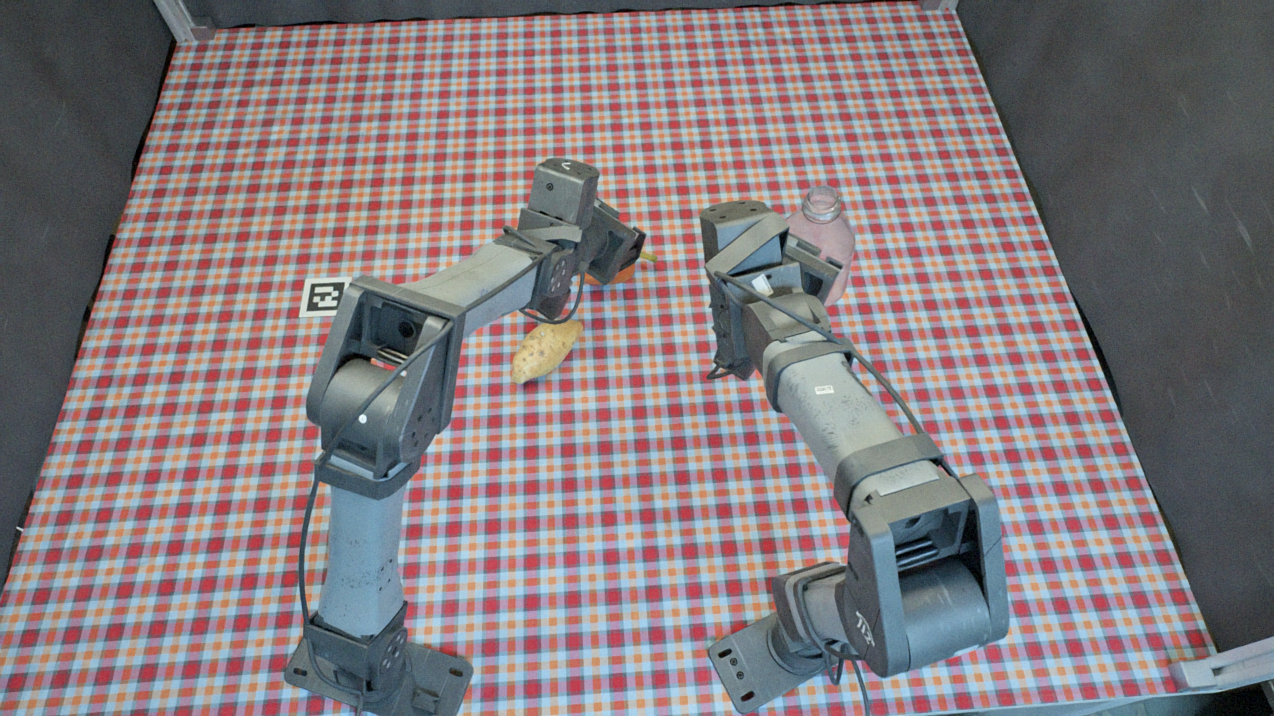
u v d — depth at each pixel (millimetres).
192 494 968
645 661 878
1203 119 864
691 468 990
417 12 1396
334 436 644
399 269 1136
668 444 1006
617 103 1302
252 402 1030
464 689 853
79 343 1870
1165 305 952
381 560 702
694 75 1336
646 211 1191
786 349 633
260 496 968
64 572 921
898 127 1281
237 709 851
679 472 987
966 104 1308
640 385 1047
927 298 1118
